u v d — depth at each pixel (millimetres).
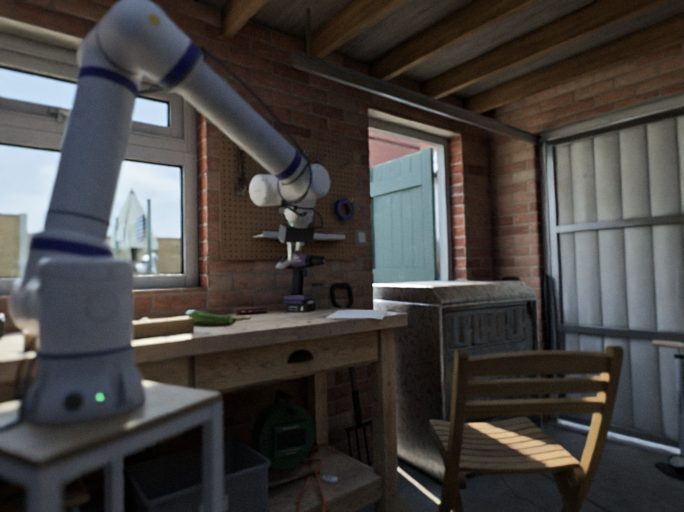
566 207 2879
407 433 2296
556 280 2907
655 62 2420
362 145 2461
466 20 1984
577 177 2825
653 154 2495
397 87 2108
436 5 1972
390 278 3489
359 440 2347
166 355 1150
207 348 1220
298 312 1886
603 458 2346
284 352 1437
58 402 730
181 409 802
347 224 2333
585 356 1195
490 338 2265
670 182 2431
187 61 978
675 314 2411
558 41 2098
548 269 2946
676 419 2406
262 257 2007
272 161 1197
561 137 2906
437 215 4970
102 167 965
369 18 1846
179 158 1924
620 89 2553
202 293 1853
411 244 3332
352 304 2360
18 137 1568
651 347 2500
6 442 653
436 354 2101
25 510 1115
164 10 1805
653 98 2425
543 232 2974
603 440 1278
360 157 2451
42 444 642
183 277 1911
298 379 2130
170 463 1505
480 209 3150
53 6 1563
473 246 3077
